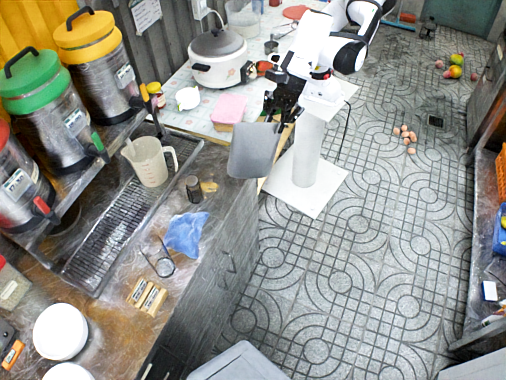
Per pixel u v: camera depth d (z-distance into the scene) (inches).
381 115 100.25
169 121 55.60
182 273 37.36
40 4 34.81
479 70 115.27
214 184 44.60
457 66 108.81
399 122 98.15
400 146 92.22
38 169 32.76
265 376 35.34
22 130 31.46
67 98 31.64
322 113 59.84
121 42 36.35
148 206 42.82
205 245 39.34
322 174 86.83
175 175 44.67
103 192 44.84
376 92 107.15
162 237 40.24
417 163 88.23
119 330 33.65
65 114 32.04
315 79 59.21
